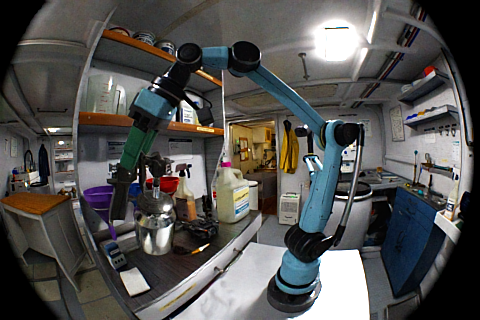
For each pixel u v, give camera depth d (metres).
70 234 0.727
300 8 0.417
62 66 0.408
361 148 0.233
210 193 0.954
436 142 0.361
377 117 1.636
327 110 2.105
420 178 0.614
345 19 0.387
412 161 0.775
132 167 0.216
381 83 0.917
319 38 0.611
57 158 1.976
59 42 0.217
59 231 0.565
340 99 1.571
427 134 0.494
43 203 0.508
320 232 0.254
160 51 0.475
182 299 0.268
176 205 0.695
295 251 0.254
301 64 0.958
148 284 0.248
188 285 0.300
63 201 0.761
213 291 0.326
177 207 0.690
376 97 1.275
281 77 1.217
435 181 0.359
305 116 0.284
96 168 0.402
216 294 0.313
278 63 0.979
